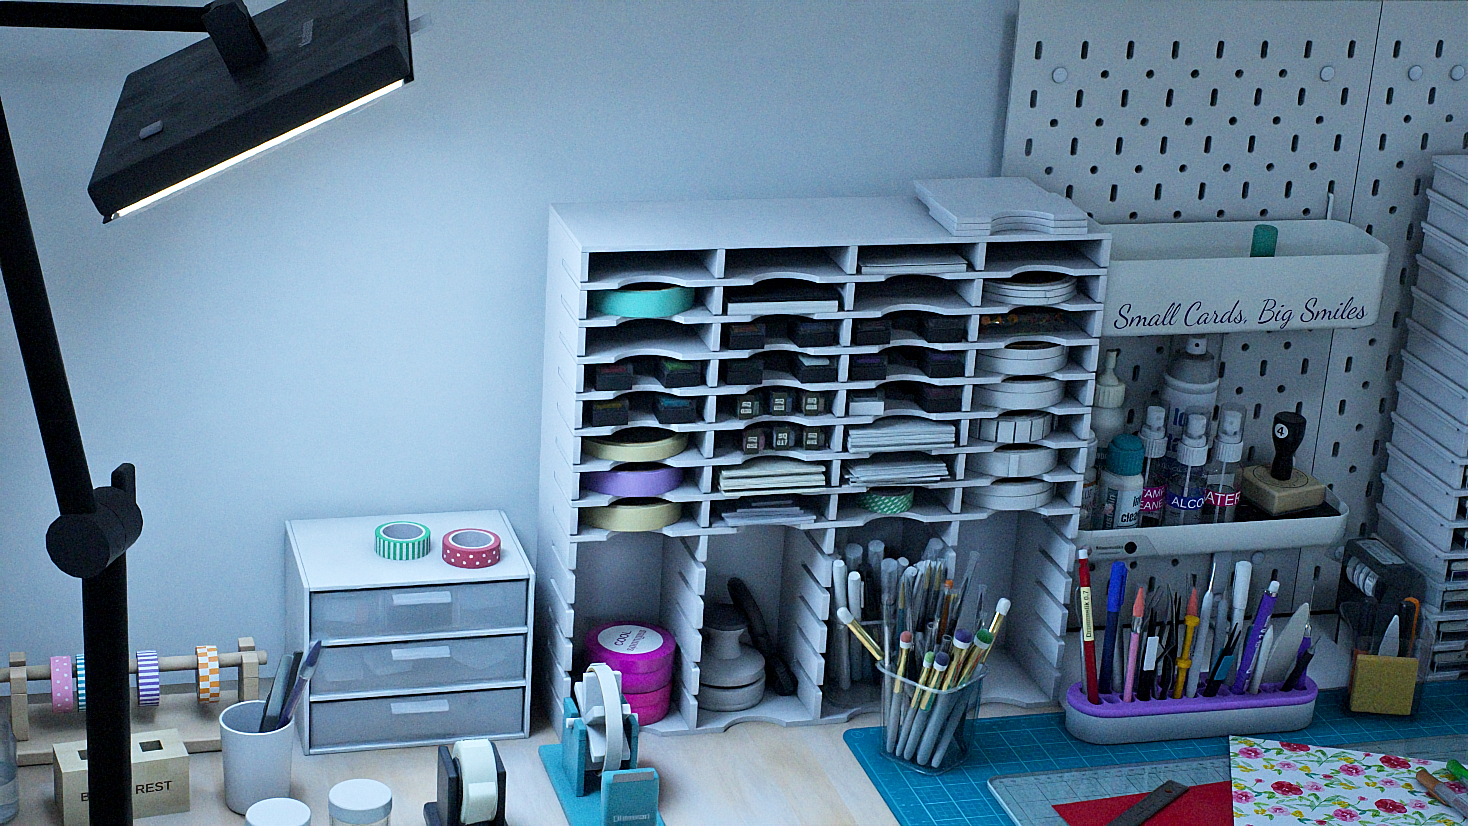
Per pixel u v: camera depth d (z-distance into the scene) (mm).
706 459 1963
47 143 1897
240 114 1490
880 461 2019
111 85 1894
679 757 2009
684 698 2052
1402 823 1961
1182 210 2149
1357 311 2116
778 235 1928
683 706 2056
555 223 1955
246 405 2011
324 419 2033
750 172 2057
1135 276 2047
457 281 2022
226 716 1888
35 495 1990
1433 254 2174
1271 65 2124
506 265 2029
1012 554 2194
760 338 1943
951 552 2055
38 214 1913
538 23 1966
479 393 2061
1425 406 2191
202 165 1494
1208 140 2160
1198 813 1958
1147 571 2268
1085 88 2085
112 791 1318
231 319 1983
